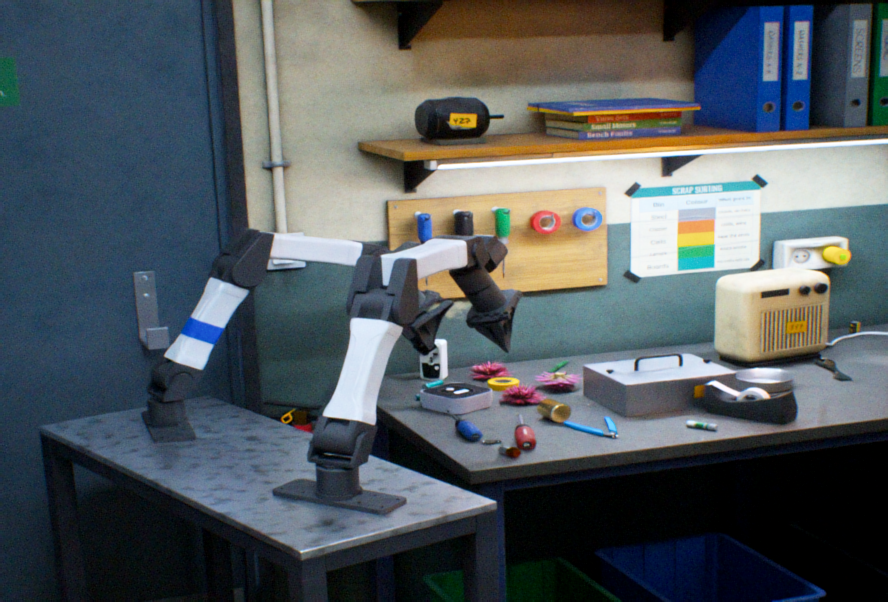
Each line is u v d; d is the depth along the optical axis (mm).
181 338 2695
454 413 2807
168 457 2545
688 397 2805
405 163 3005
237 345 3018
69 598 2828
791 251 3310
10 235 2825
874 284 3468
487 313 2608
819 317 3134
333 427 2287
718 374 2813
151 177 2883
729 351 3120
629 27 3090
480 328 2620
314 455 2304
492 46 3003
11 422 2922
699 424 2678
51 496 2779
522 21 3009
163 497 2408
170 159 2886
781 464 3520
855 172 3368
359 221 3010
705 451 2614
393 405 2881
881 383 2968
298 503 2296
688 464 2651
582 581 3063
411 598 3286
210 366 3026
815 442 2730
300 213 2965
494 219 3093
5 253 2831
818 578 3293
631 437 2639
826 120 3080
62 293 2887
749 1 3165
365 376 2296
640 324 3290
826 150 3327
